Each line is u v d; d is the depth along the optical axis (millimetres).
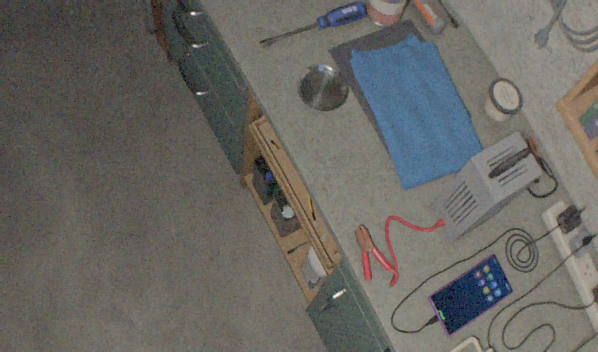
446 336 1007
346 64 1123
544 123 1053
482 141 1088
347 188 1070
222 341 1767
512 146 856
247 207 1855
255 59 1132
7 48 2010
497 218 1053
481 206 882
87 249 1837
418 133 1075
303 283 1708
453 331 999
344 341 1433
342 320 1370
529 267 1031
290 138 1094
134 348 1768
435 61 1112
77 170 1895
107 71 1973
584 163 978
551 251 1036
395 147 1060
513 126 1095
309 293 1701
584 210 1036
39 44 2008
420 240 1046
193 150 1900
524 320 1009
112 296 1803
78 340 1776
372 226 1054
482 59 1130
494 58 1117
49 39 2011
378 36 1137
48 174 1895
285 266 1812
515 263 1030
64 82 1968
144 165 1893
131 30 2008
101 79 1966
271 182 1606
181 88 1951
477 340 1004
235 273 1811
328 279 1335
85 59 1986
